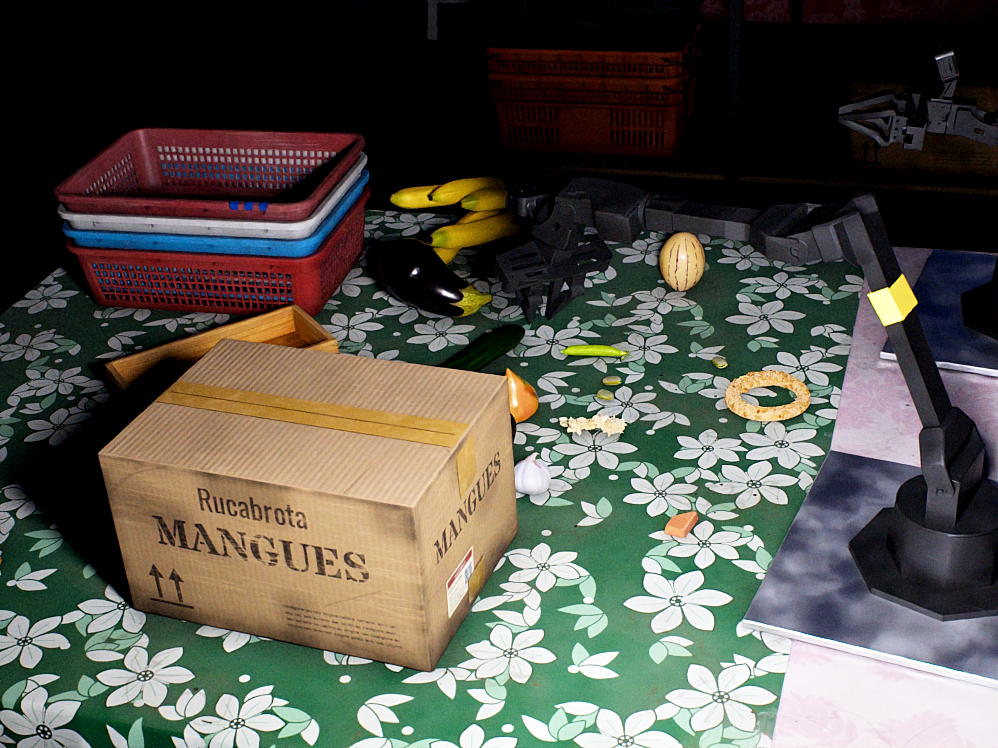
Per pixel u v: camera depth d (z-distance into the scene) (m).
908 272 2.347
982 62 4.205
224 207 2.237
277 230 2.247
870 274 1.548
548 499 1.858
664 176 4.360
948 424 1.587
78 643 1.670
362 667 1.604
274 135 2.492
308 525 1.540
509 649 1.615
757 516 1.800
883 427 1.958
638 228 1.682
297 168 2.510
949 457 1.578
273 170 2.519
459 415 1.625
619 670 1.574
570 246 1.791
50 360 2.267
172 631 1.678
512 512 1.774
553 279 1.801
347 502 1.506
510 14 4.606
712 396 2.051
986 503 1.637
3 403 2.159
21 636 1.688
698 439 1.958
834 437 1.944
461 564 1.628
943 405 1.596
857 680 1.540
